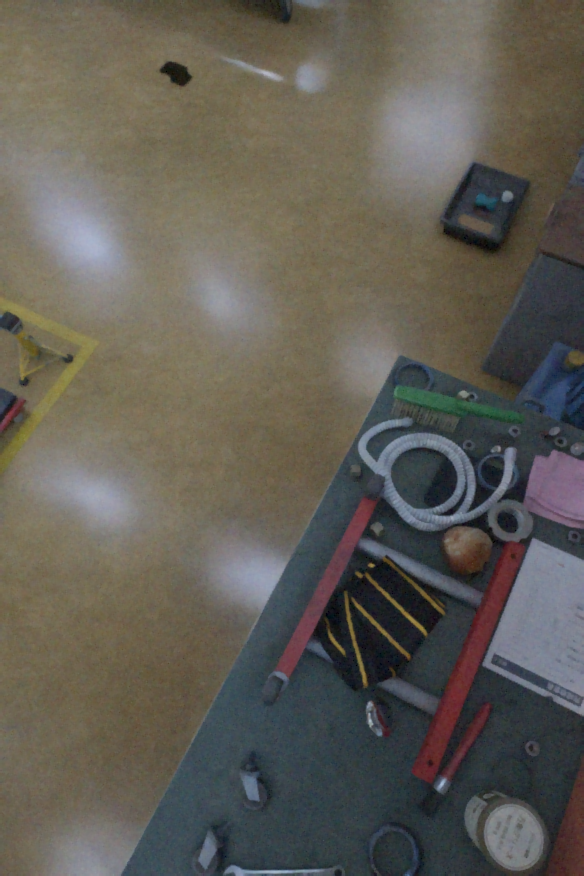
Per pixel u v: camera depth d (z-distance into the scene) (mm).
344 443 1846
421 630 833
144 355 1961
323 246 2117
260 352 1963
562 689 816
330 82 2410
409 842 756
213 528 1752
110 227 2151
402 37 2503
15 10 2575
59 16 2560
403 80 2412
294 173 2238
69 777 1521
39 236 2138
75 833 1477
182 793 776
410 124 2325
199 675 1607
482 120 2331
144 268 2086
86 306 2031
